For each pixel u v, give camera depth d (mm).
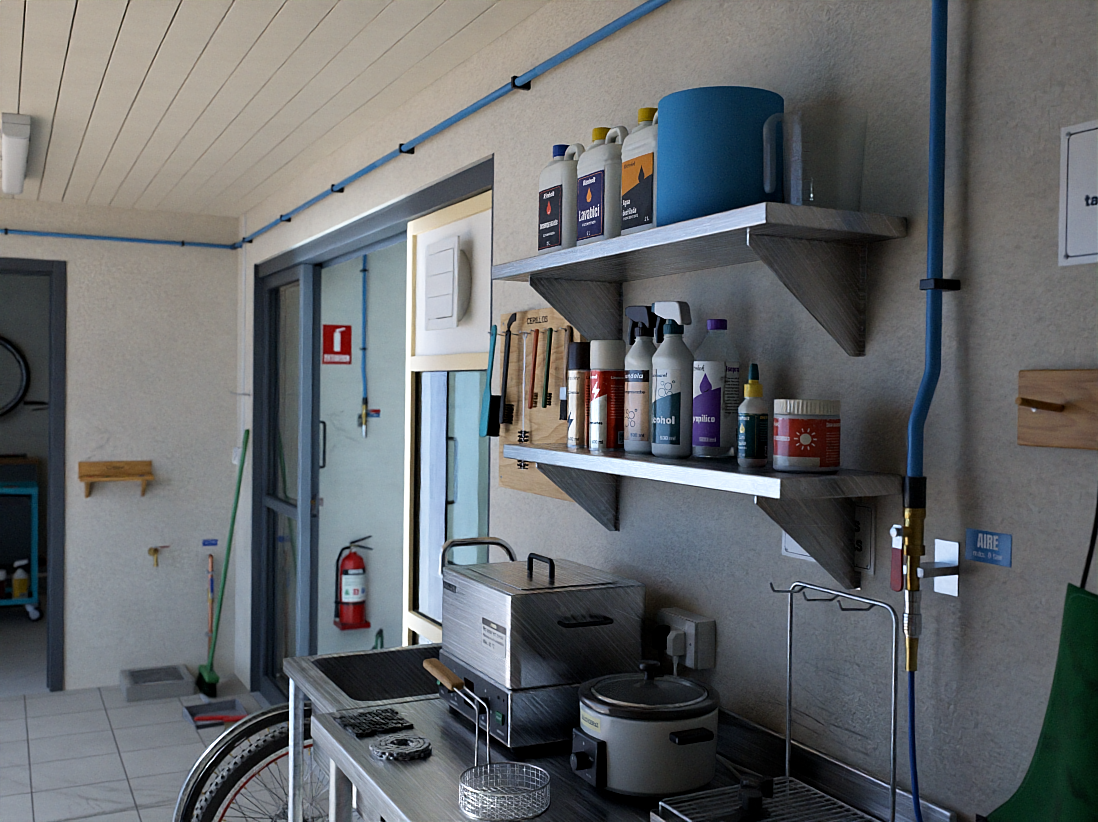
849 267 1545
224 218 5626
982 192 1364
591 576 1974
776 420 1498
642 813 1565
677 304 1761
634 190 1801
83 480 5226
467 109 2769
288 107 3404
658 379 1779
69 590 5327
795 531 1510
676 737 1567
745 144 1569
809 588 1652
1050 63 1277
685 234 1529
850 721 1570
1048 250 1278
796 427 1469
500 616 1831
